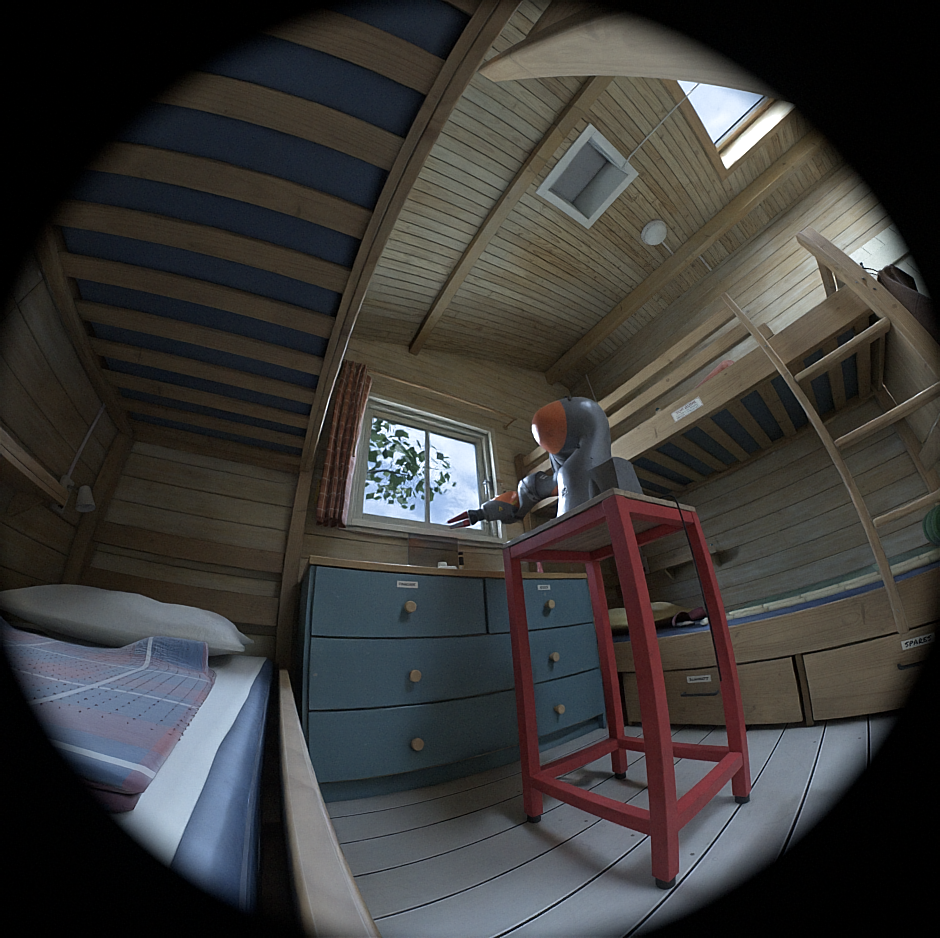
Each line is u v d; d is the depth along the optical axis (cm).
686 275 207.5
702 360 120.6
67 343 58.6
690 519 73.3
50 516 63.7
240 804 12.1
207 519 116.0
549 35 14.0
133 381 81.1
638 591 51.5
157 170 34.8
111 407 86.6
